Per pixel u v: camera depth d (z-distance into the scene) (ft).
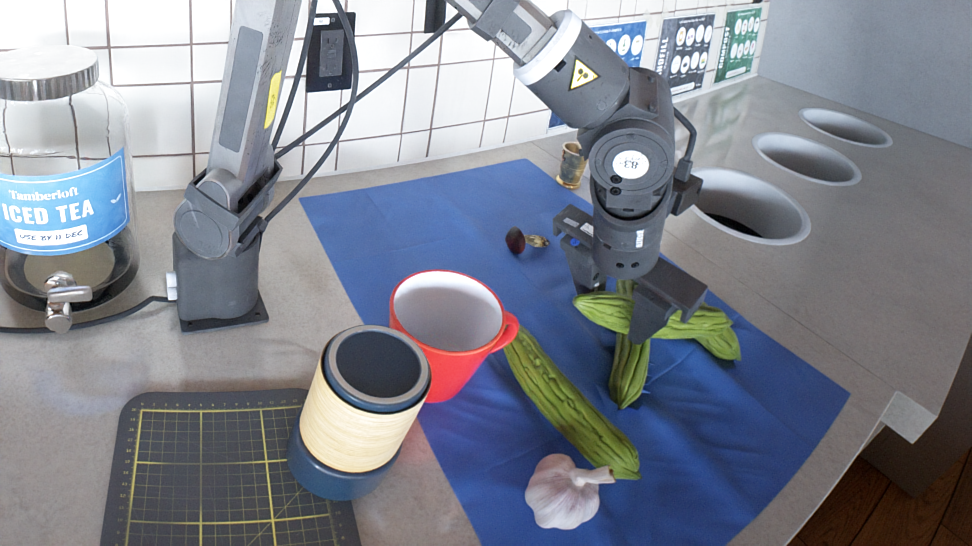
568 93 0.779
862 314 0.538
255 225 1.361
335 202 2.019
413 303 1.175
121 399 1.057
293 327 1.321
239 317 1.364
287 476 0.807
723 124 2.078
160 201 2.085
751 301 0.851
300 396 1.048
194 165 2.196
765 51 2.637
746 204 1.483
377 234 1.761
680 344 0.836
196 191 1.252
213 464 0.853
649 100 0.703
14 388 1.057
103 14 2.018
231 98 1.225
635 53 2.398
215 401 1.048
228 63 1.212
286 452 0.856
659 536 0.380
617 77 0.733
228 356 1.217
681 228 1.353
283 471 0.822
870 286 0.596
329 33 2.111
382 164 2.300
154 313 1.402
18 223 1.268
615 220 0.757
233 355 1.221
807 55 2.182
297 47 2.133
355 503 0.714
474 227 1.697
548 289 1.275
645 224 0.707
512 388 0.930
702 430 0.557
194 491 0.778
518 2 0.826
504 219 1.729
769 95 2.284
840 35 1.863
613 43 2.354
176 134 2.151
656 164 0.663
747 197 1.484
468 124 2.325
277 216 1.947
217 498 0.758
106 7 2.020
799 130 1.708
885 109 1.416
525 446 0.745
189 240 1.306
